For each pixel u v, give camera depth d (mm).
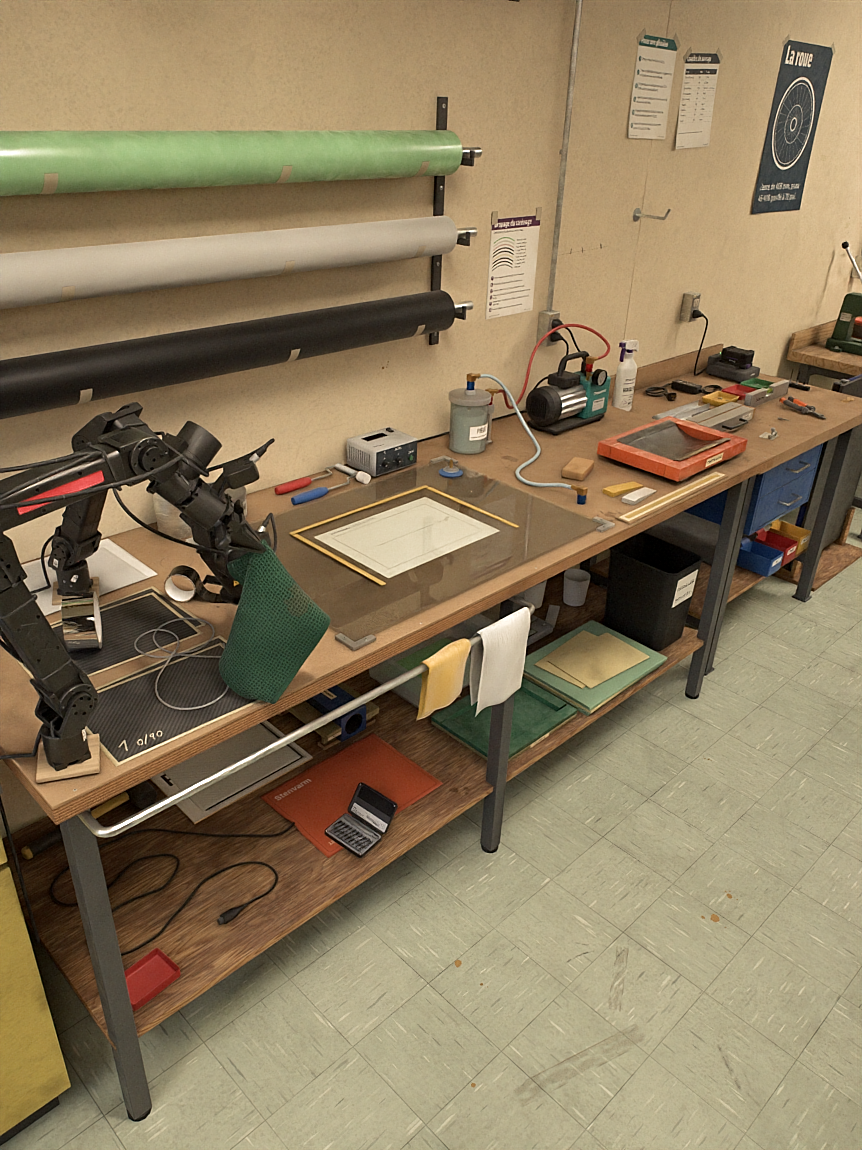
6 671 1556
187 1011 1982
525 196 2579
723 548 2796
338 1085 1849
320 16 1924
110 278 1671
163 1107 1796
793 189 3672
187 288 1943
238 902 1953
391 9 2040
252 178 1809
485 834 2405
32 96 1594
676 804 2620
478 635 1821
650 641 2883
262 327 1965
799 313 4161
